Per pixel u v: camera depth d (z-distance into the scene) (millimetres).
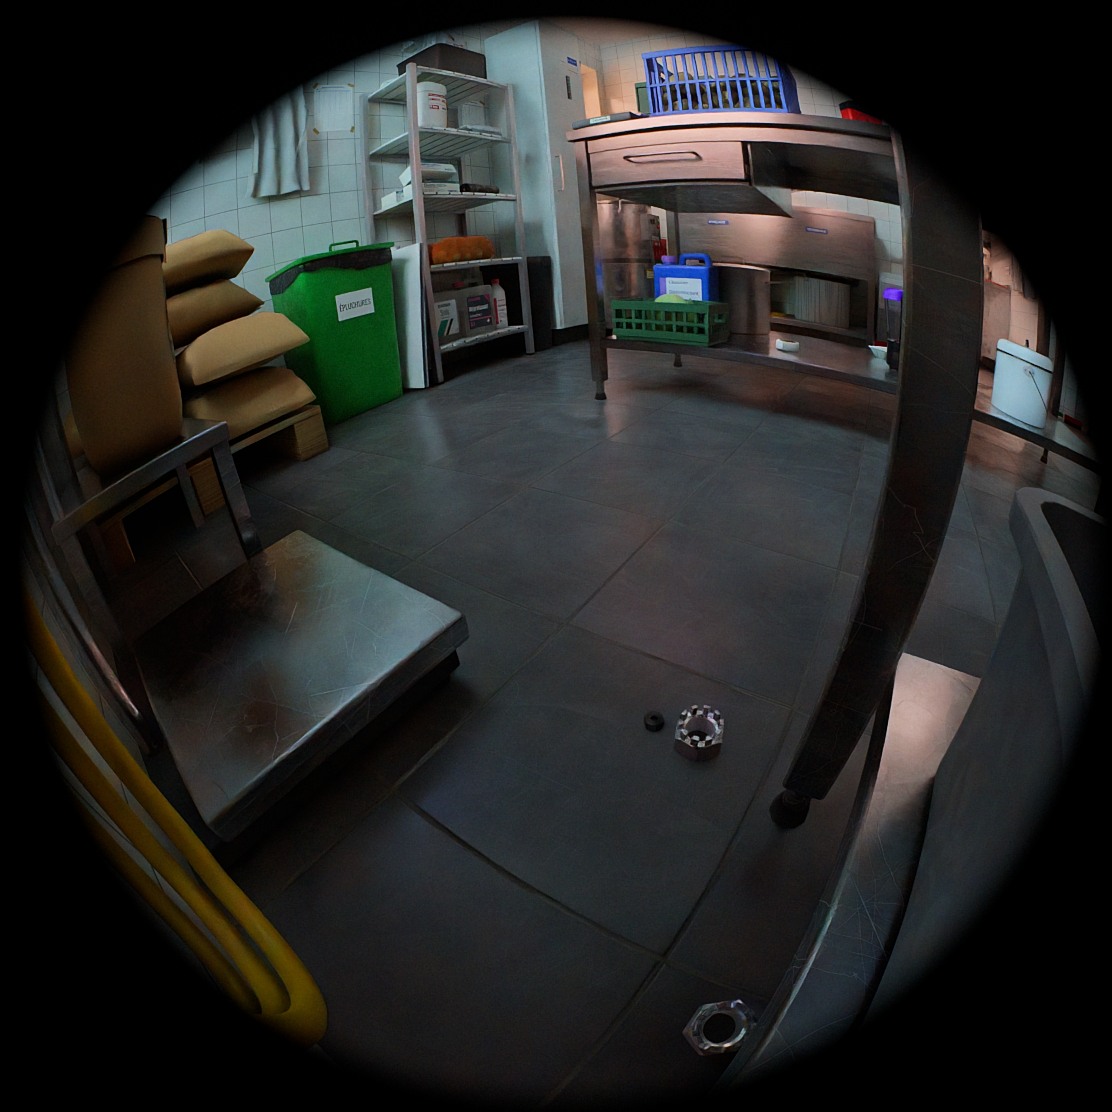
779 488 913
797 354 1166
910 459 184
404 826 397
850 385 1719
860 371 1024
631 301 1252
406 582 732
